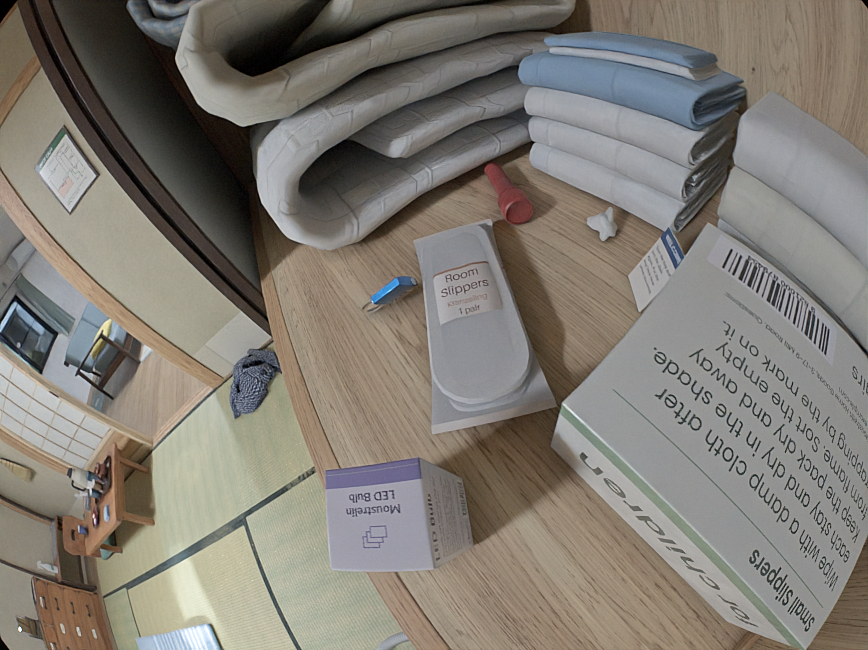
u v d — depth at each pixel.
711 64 0.191
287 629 0.727
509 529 0.221
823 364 0.096
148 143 0.307
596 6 0.320
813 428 0.084
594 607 0.159
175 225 0.385
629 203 0.351
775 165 0.133
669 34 0.260
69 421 0.924
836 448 0.066
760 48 0.134
